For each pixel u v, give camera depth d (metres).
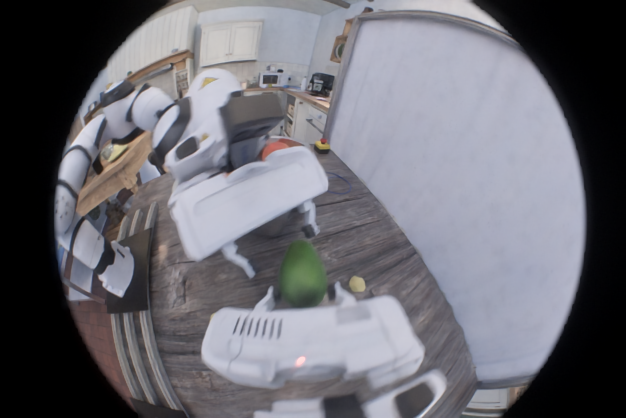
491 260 0.244
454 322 0.347
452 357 0.251
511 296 0.154
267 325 0.111
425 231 0.477
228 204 0.137
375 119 0.532
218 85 0.109
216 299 0.296
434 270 0.459
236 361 0.065
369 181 0.688
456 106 0.230
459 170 0.313
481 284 0.275
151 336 0.139
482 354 0.187
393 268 0.461
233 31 0.647
